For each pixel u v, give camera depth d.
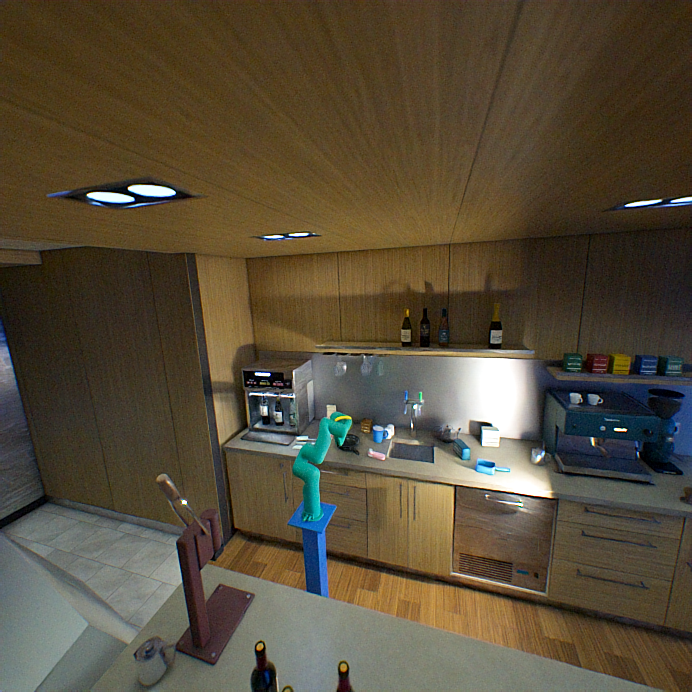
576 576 1.974
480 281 2.391
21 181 0.694
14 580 1.587
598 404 2.060
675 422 2.188
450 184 0.851
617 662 1.812
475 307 2.438
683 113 0.510
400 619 1.225
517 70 0.385
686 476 1.989
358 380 2.836
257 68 0.362
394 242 2.169
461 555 2.204
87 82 0.374
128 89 0.390
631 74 0.402
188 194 0.866
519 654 1.096
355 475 2.304
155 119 0.462
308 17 0.295
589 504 1.867
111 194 0.884
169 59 0.342
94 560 2.642
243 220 1.215
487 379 2.506
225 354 2.687
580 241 2.158
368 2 0.282
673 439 2.008
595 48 0.352
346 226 1.446
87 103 0.416
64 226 1.189
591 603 1.979
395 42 0.331
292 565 2.519
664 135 0.592
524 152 0.647
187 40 0.317
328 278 2.742
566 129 0.550
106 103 0.418
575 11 0.301
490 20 0.307
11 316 2.952
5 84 0.372
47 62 0.339
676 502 1.773
